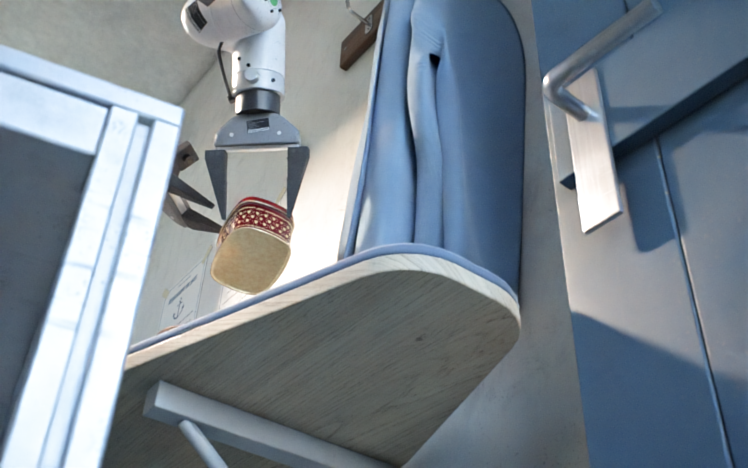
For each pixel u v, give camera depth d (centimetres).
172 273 220.0
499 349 87.4
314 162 176.2
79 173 49.3
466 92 131.4
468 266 81.2
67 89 49.7
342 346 87.8
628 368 69.6
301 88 200.1
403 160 120.9
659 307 69.8
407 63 133.7
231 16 122.1
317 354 89.1
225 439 97.2
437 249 80.0
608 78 84.2
